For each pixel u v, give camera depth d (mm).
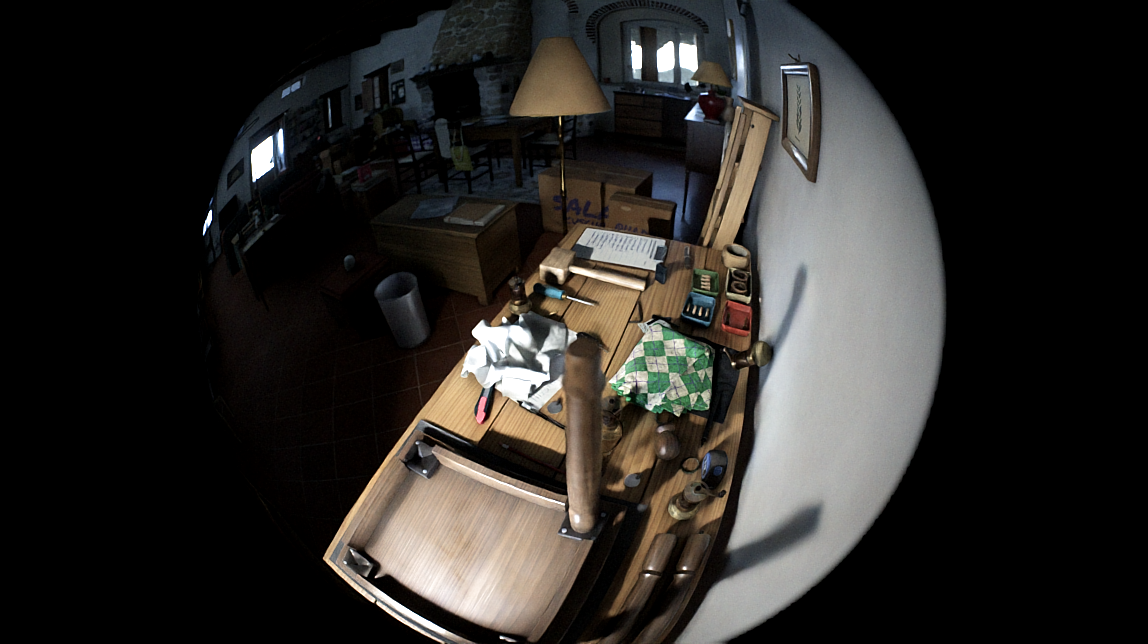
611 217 2497
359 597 661
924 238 132
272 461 1198
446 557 451
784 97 673
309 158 6831
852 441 233
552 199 2855
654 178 4091
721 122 2757
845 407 283
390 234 2283
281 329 2154
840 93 290
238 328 2151
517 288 901
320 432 1477
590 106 1415
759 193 1357
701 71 2347
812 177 525
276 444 1315
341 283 1906
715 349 868
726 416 710
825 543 165
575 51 1323
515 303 966
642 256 1206
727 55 4290
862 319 292
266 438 1318
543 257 2735
